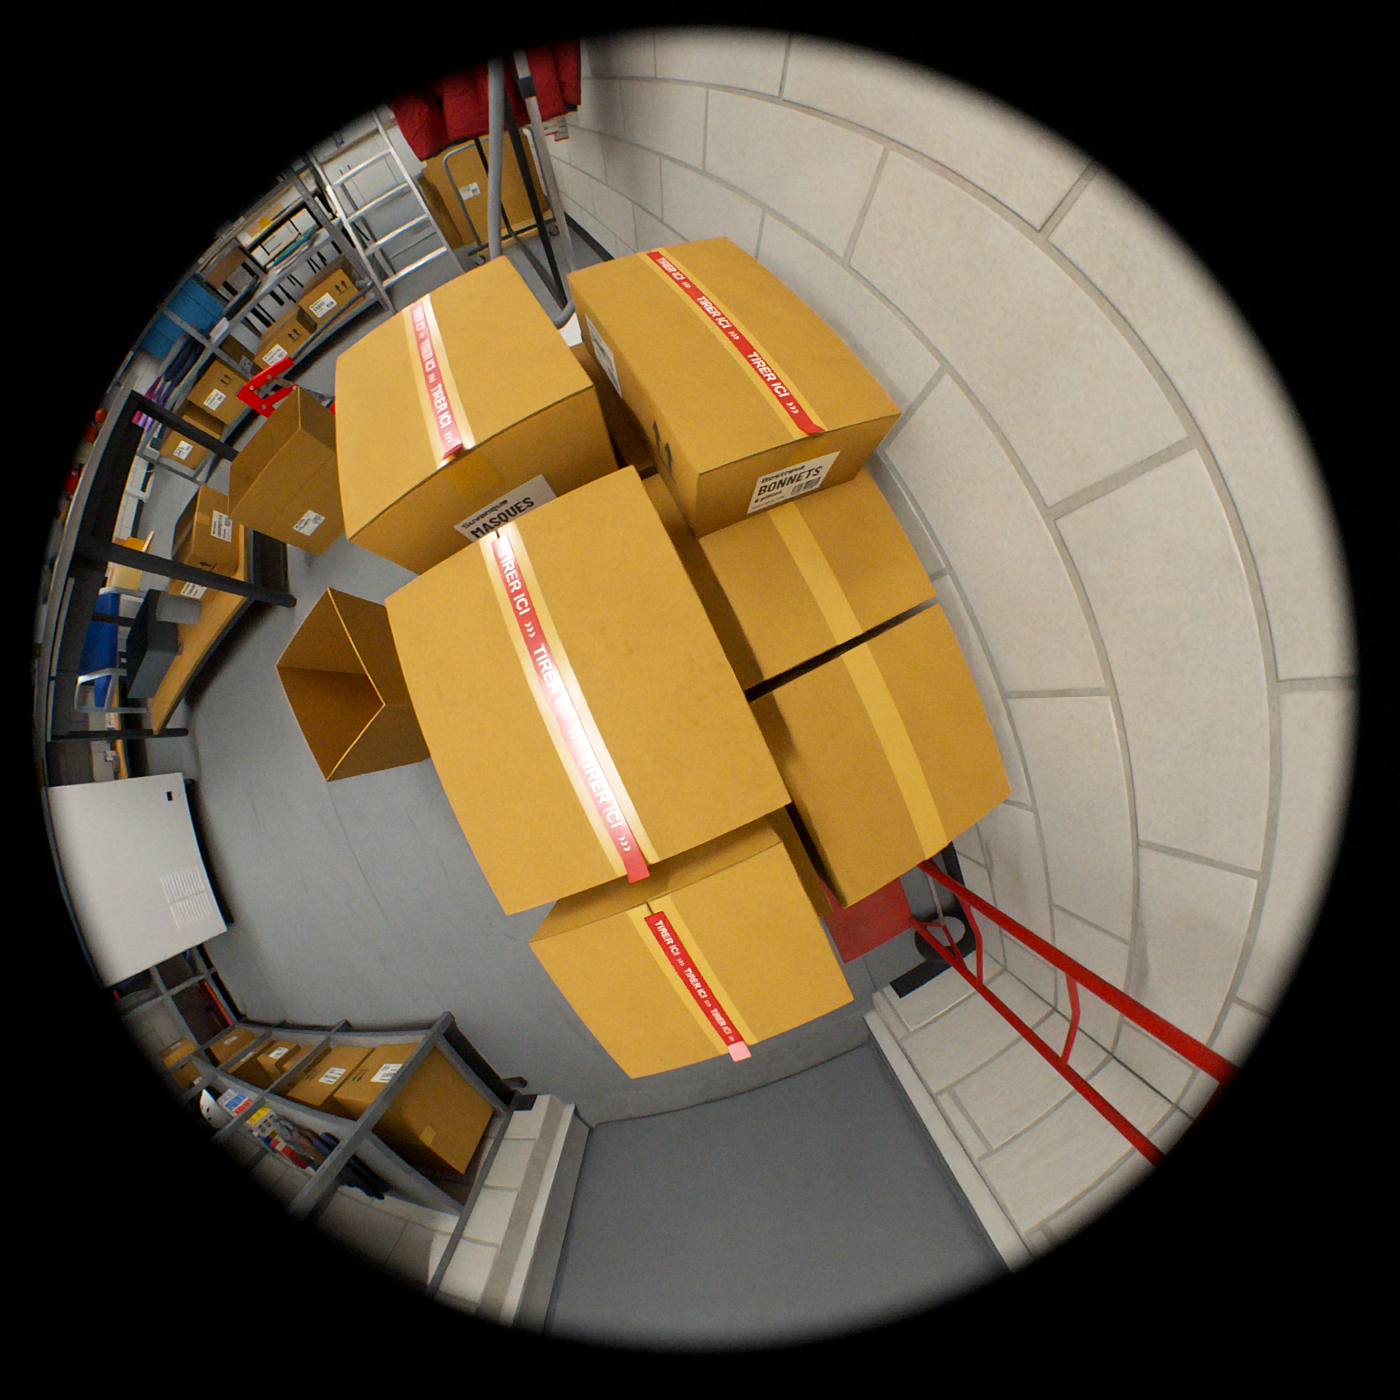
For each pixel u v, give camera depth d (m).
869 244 0.271
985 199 0.116
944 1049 0.589
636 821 0.326
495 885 0.323
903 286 0.286
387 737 0.663
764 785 0.329
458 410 0.280
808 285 0.413
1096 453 0.215
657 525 0.337
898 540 0.502
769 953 0.312
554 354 0.284
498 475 0.331
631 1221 0.440
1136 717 0.278
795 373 0.346
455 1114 0.624
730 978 0.311
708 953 0.312
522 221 0.991
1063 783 0.430
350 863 0.907
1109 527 0.240
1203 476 0.116
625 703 0.331
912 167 0.135
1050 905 0.504
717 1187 0.532
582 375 0.282
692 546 0.499
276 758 0.917
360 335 0.995
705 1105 0.865
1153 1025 0.129
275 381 0.611
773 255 0.415
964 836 0.779
